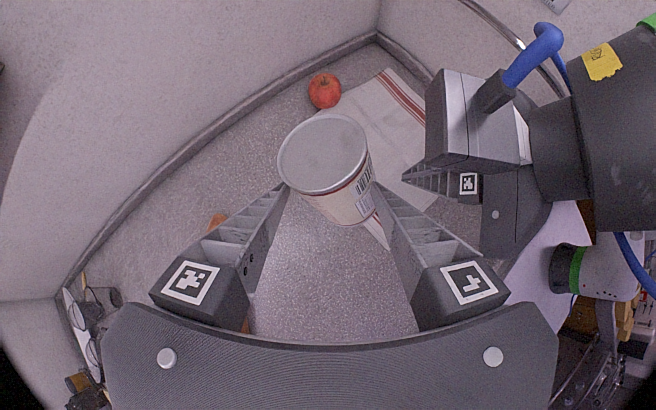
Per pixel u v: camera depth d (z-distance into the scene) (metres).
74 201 0.186
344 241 0.334
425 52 0.390
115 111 0.188
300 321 0.286
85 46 0.097
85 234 0.245
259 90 0.394
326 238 0.336
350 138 0.153
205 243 0.076
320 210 0.180
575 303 0.352
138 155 0.278
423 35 0.362
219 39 0.244
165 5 0.147
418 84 0.439
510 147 0.064
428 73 0.410
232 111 0.380
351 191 0.149
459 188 0.146
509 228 0.090
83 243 0.248
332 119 0.171
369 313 0.291
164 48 0.190
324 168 0.145
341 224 0.213
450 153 0.066
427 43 0.368
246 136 0.397
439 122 0.073
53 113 0.096
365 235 0.337
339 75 0.444
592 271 0.164
